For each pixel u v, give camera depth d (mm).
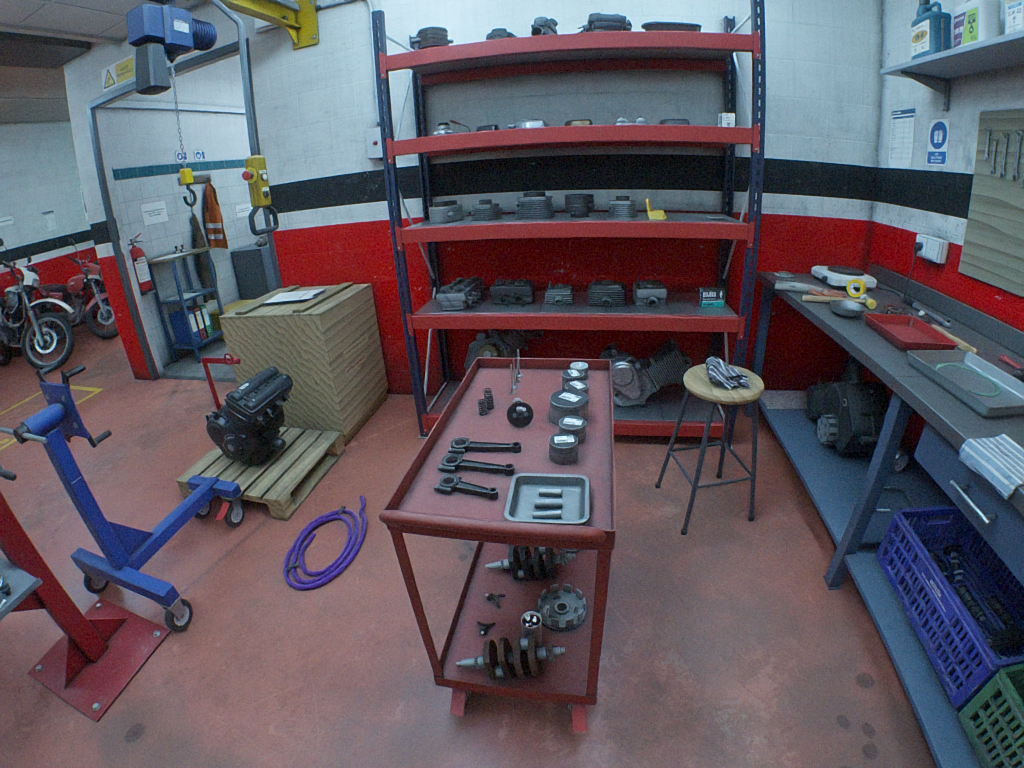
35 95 3667
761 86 1619
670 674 1206
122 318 3314
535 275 2623
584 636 1229
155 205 3561
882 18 1718
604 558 807
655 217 2023
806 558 1552
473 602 1368
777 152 2128
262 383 2022
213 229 4308
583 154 2316
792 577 1480
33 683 990
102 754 851
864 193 2109
